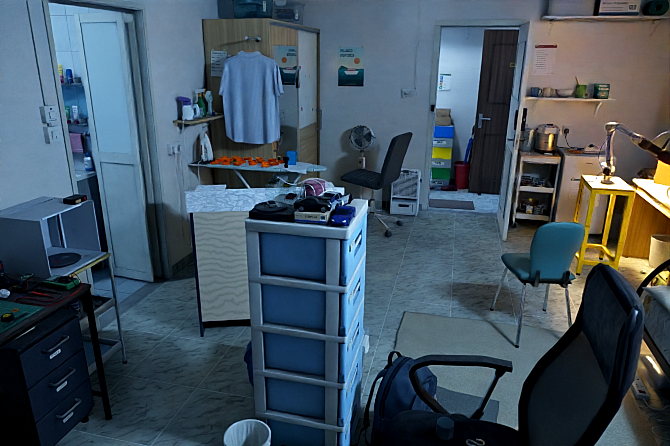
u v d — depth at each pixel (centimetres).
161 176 378.3
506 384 276.0
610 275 129.7
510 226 538.1
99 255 263.5
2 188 245.3
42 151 267.4
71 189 290.6
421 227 531.8
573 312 356.4
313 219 180.9
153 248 394.6
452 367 290.8
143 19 340.1
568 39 498.0
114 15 330.3
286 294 194.3
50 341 212.5
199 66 420.9
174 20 378.4
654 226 442.1
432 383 218.1
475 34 644.8
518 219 561.9
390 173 493.4
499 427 169.2
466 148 693.0
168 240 395.7
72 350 226.0
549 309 360.4
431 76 539.3
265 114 407.0
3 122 242.5
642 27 479.6
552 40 501.7
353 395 222.6
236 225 299.5
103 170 375.5
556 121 524.6
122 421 245.4
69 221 266.9
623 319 114.1
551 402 147.7
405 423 171.3
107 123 360.7
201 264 304.4
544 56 507.8
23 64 250.7
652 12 450.9
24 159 256.5
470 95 669.8
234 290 313.2
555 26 497.1
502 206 518.5
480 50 649.4
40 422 210.8
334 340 193.3
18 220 229.3
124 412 251.6
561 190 498.8
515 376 283.0
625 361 111.1
